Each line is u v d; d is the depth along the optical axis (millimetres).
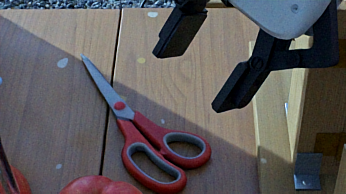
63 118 725
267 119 705
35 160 682
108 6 2214
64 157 687
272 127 697
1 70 777
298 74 628
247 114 735
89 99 746
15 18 846
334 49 464
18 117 724
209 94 756
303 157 634
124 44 813
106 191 564
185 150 697
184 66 788
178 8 504
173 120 727
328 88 585
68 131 712
